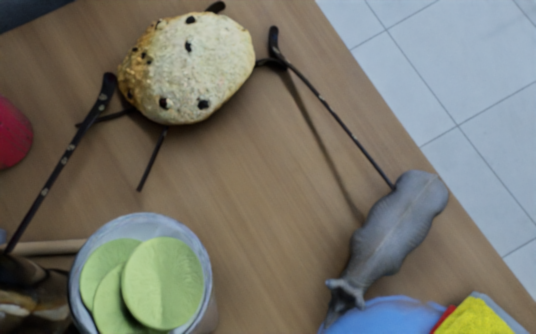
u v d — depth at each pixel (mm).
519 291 421
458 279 424
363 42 1427
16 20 515
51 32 480
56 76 469
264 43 478
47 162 449
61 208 438
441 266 426
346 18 1446
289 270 425
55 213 437
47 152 451
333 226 434
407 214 380
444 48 1421
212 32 431
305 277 423
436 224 435
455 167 1335
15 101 463
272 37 473
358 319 415
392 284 422
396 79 1398
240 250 429
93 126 457
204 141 454
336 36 480
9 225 435
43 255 428
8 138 413
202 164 448
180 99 422
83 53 475
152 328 277
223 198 440
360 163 449
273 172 446
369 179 445
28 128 441
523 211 1306
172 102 425
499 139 1354
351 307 389
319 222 435
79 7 487
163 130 441
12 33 480
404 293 420
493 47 1421
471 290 421
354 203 439
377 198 441
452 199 440
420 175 392
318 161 449
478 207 1309
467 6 1452
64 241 423
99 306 278
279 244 430
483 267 426
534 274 1267
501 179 1327
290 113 461
